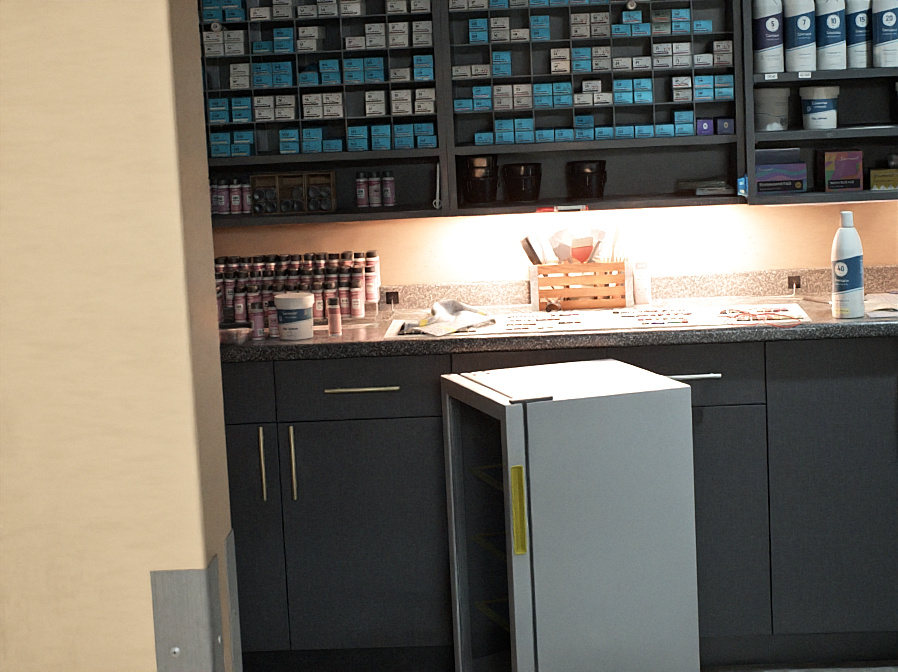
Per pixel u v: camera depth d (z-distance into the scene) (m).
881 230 5.744
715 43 5.478
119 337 1.436
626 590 4.710
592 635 4.697
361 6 5.544
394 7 5.504
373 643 5.372
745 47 5.389
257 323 5.353
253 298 5.605
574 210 5.509
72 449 1.450
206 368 1.492
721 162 5.729
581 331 5.238
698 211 5.761
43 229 1.428
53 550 1.461
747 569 5.294
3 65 1.413
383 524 5.324
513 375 4.962
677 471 4.712
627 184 5.750
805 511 5.264
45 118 1.417
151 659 1.469
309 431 5.297
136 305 1.433
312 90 5.755
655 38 5.688
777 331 5.170
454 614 5.085
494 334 5.259
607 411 4.640
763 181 5.546
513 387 4.793
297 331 5.323
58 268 1.431
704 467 5.261
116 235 1.426
